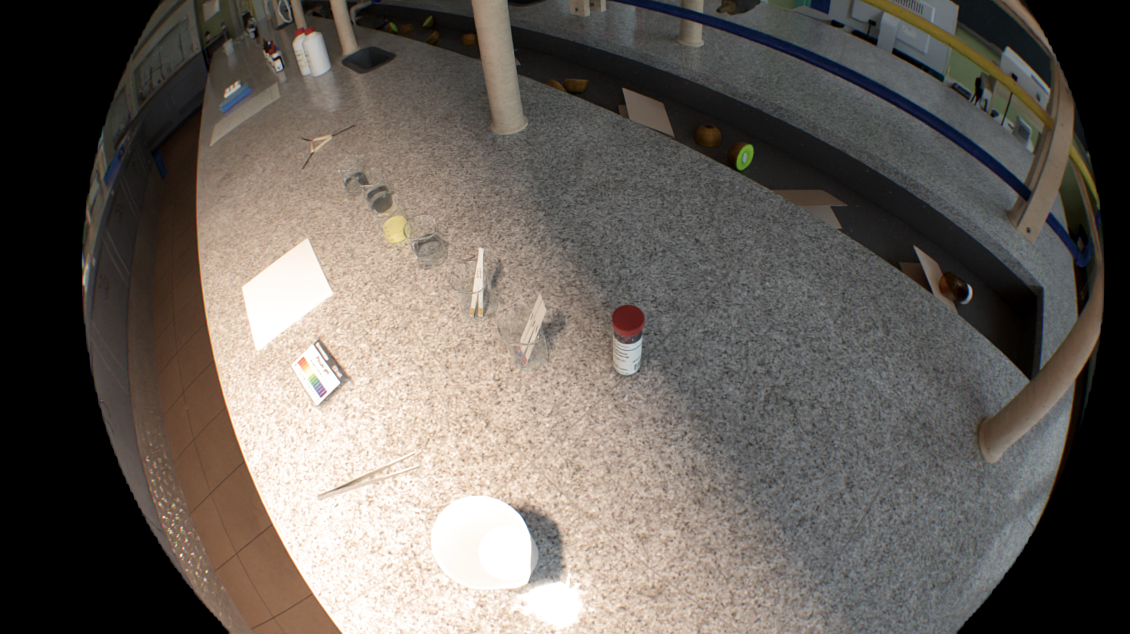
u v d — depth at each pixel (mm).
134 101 2494
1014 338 536
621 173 679
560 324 510
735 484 381
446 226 623
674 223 606
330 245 614
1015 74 770
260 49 1720
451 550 294
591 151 720
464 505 302
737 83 879
